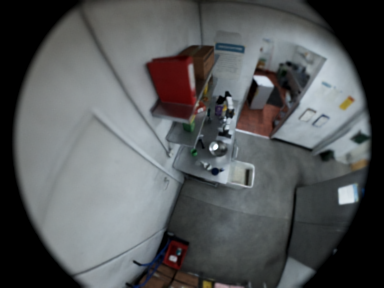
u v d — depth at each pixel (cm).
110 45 28.4
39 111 13.6
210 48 77.1
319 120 128.6
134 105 53.6
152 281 77.7
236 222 162.8
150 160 81.9
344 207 47.3
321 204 86.2
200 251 143.3
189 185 208.5
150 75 57.9
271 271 97.2
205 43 118.6
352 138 99.2
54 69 14.1
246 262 119.7
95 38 21.6
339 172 150.3
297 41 66.9
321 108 112.2
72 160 27.8
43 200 14.8
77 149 29.5
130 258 66.2
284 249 114.5
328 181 87.1
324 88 87.0
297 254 80.6
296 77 241.8
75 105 24.9
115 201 52.7
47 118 16.5
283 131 199.5
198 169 133.4
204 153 143.2
